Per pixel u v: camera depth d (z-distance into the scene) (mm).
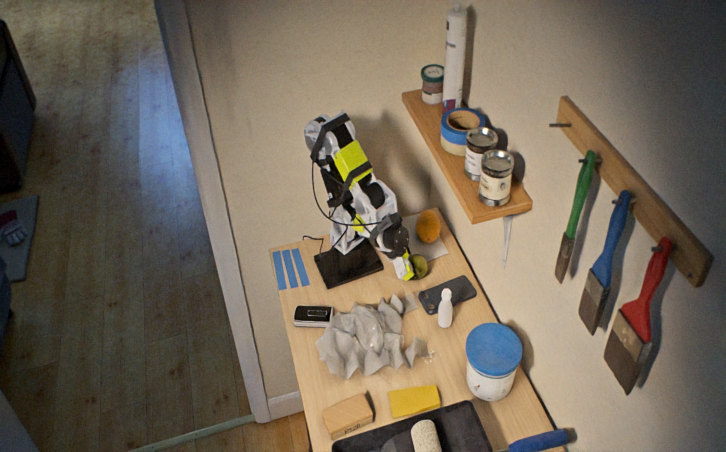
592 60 1000
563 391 1321
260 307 2042
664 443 1003
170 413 2419
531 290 1382
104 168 3497
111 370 2563
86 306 2803
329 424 1345
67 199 3319
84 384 2520
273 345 2165
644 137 910
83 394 2487
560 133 1137
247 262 1915
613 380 1118
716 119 771
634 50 896
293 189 1809
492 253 1563
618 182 969
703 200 818
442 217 1835
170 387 2500
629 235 991
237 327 2052
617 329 983
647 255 955
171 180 3409
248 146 1683
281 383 2296
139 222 3181
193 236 3100
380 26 1597
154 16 4796
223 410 2423
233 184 1738
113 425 2389
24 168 3515
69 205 3285
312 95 1652
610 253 976
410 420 1312
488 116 1432
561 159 1151
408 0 1579
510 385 1397
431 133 1461
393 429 1311
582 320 1091
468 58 1482
